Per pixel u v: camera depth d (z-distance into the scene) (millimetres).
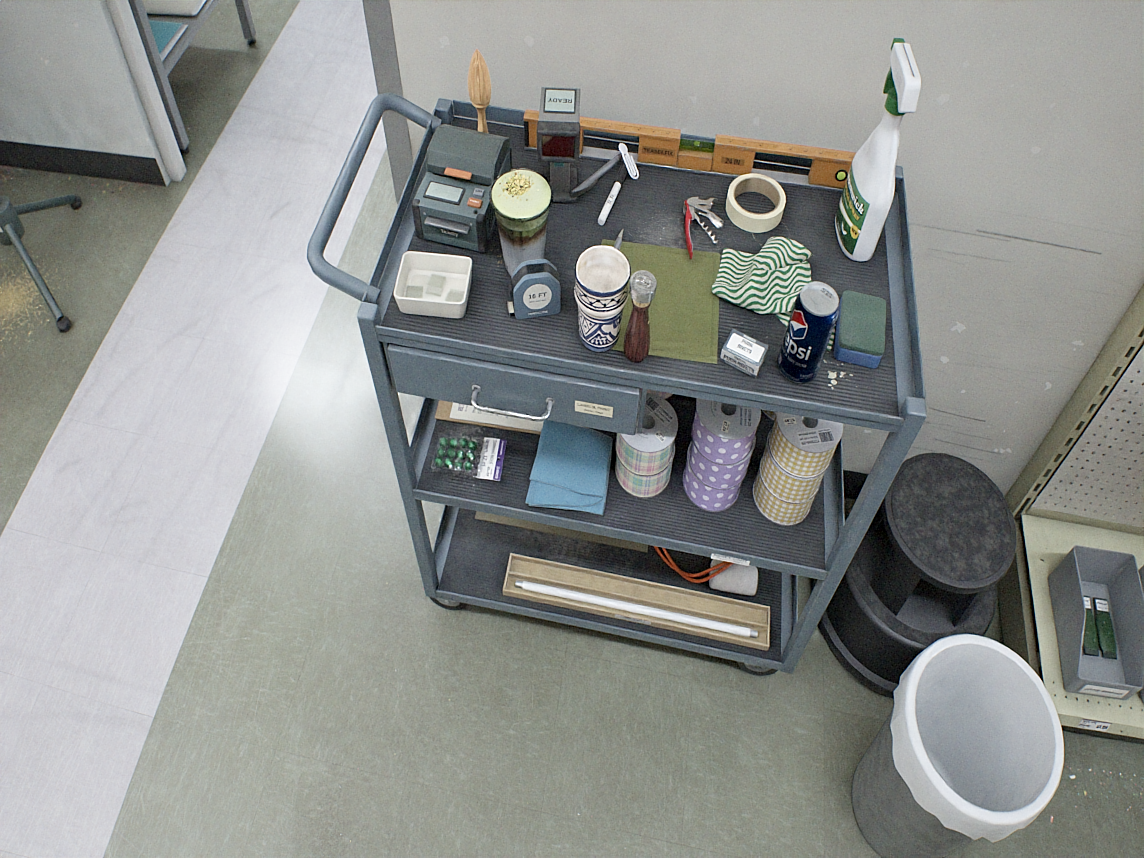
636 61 1371
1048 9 1174
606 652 1879
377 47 1442
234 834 1665
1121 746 1775
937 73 1284
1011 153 1353
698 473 1440
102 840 1645
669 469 1482
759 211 1340
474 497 1499
